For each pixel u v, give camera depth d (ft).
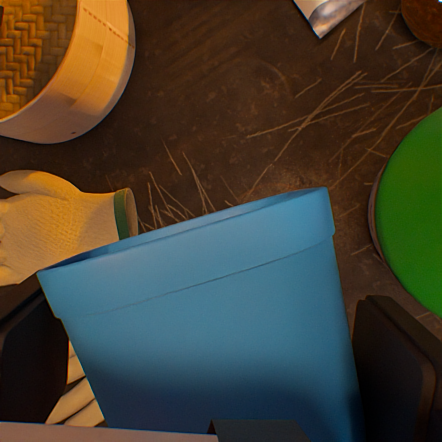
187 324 0.278
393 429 0.290
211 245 0.272
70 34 1.325
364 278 1.418
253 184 1.508
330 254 0.310
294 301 0.286
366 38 1.409
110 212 1.566
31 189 1.666
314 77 1.452
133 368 0.281
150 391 0.283
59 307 0.290
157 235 0.472
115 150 1.641
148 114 1.605
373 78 1.405
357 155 1.420
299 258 0.287
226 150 1.531
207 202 1.551
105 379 0.292
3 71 1.372
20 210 1.675
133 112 1.620
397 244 0.857
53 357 0.343
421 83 1.369
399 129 1.387
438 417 0.250
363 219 1.417
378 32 1.400
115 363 0.284
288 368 0.288
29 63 1.351
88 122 1.609
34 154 1.731
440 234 0.744
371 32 1.405
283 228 0.279
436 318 1.365
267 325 0.283
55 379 0.353
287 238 0.280
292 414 0.290
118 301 0.272
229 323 0.280
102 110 1.603
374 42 1.403
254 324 0.282
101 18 1.391
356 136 1.420
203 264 0.273
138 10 1.611
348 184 1.428
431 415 0.258
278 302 0.283
